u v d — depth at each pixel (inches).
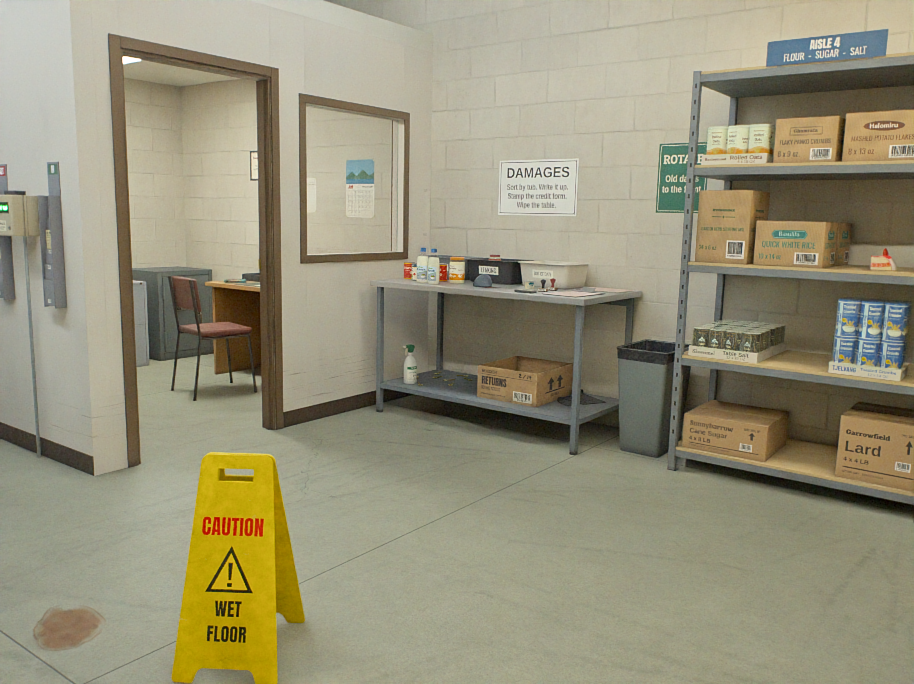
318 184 252.39
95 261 149.23
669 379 170.81
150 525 130.28
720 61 173.28
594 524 134.79
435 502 143.55
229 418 198.89
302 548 122.60
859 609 106.95
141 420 195.21
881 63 133.91
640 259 189.70
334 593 108.27
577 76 194.15
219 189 282.72
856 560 122.57
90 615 100.97
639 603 107.30
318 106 191.07
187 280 215.23
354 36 195.53
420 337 229.44
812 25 161.52
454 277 198.44
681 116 179.83
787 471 151.07
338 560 118.63
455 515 137.51
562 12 194.61
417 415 205.92
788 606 107.36
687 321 184.45
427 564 117.92
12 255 163.96
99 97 146.32
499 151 210.15
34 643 94.24
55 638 95.40
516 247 210.37
